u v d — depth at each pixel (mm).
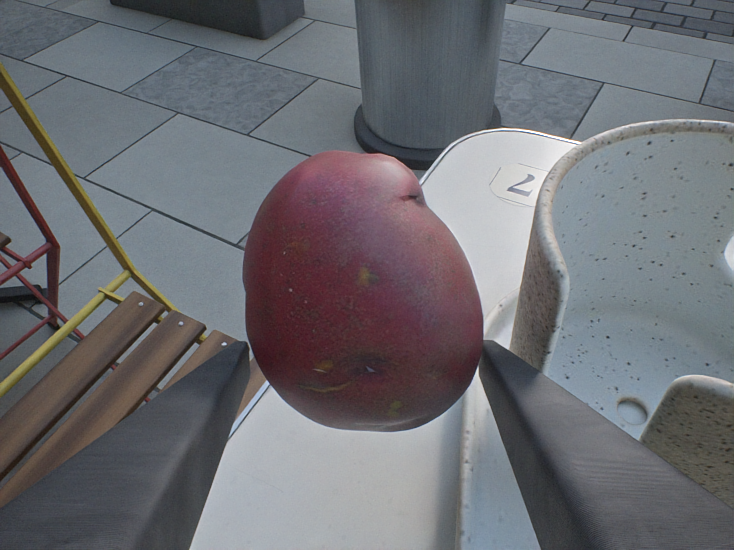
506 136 384
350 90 1889
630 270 234
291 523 214
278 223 146
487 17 1315
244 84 1956
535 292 160
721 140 184
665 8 2217
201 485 120
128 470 104
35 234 1462
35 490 98
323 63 2033
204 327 634
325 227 140
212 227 1444
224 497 223
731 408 118
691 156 191
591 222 209
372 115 1563
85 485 100
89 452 110
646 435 141
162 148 1707
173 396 134
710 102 1730
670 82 1823
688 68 1881
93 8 2524
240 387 159
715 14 2159
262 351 152
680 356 240
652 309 247
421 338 138
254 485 225
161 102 1901
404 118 1486
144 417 124
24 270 1370
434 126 1488
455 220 328
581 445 113
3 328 1246
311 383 145
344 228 139
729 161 188
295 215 144
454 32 1300
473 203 338
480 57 1384
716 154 188
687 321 240
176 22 2361
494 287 291
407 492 220
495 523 203
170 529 101
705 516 92
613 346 245
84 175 1632
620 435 117
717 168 192
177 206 1510
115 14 2460
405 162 1557
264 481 226
